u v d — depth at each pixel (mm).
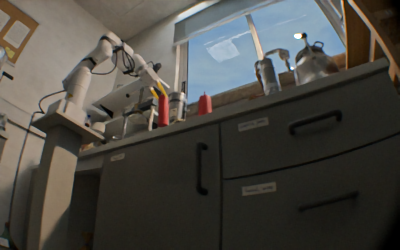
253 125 556
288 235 382
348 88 420
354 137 373
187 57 2155
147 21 2779
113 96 2168
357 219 296
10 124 1512
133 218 662
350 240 285
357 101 394
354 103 398
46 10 2025
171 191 624
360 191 318
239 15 1816
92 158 996
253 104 573
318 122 447
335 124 416
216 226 495
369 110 365
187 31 2200
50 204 556
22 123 1584
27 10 1796
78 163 1064
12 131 1516
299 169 435
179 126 702
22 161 1535
